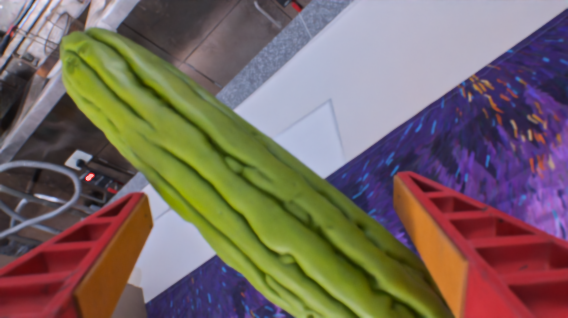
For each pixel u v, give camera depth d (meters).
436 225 0.097
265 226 0.109
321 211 0.111
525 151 0.324
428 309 0.106
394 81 0.450
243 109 0.637
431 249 0.100
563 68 0.332
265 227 0.109
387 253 0.113
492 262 0.088
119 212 0.119
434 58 0.426
